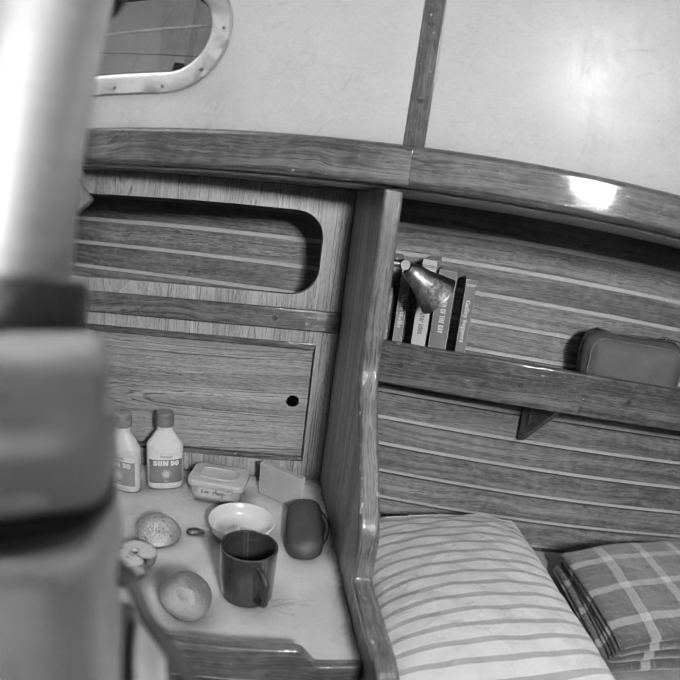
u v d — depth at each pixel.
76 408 0.140
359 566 0.704
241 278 1.250
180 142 0.774
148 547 0.752
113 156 0.794
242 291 1.015
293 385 1.084
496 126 0.707
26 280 0.137
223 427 1.087
